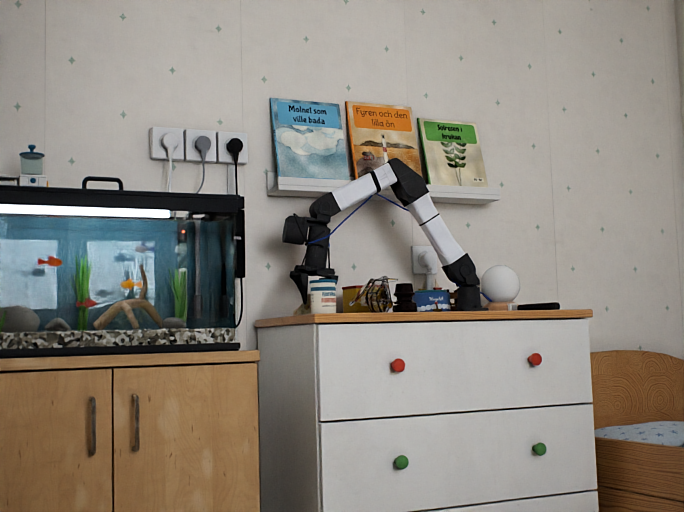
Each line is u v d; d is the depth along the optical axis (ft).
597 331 9.911
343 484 6.946
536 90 9.895
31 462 6.157
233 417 6.781
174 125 8.141
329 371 6.993
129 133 7.962
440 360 7.415
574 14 10.231
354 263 8.755
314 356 7.020
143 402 6.513
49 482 6.192
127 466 6.421
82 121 7.801
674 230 10.533
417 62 9.289
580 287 9.874
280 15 8.693
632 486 7.863
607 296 10.019
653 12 10.745
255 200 8.394
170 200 6.778
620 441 8.009
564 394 7.902
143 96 8.049
